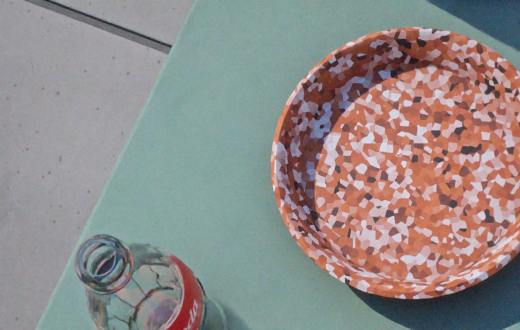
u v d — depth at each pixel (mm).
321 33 745
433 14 738
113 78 1709
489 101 710
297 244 708
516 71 693
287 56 743
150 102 747
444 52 711
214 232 717
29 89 1721
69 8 1754
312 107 715
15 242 1657
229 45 751
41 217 1663
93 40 1730
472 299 685
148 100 748
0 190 1682
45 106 1710
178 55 753
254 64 745
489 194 694
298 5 752
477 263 675
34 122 1705
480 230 689
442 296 688
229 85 743
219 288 707
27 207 1670
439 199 697
